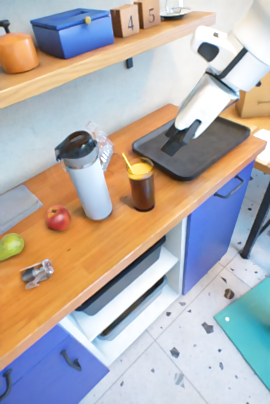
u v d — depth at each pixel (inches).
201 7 39.04
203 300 54.40
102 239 25.74
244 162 32.24
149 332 51.12
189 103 17.36
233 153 33.16
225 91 15.82
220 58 14.35
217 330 49.95
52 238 26.53
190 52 42.49
